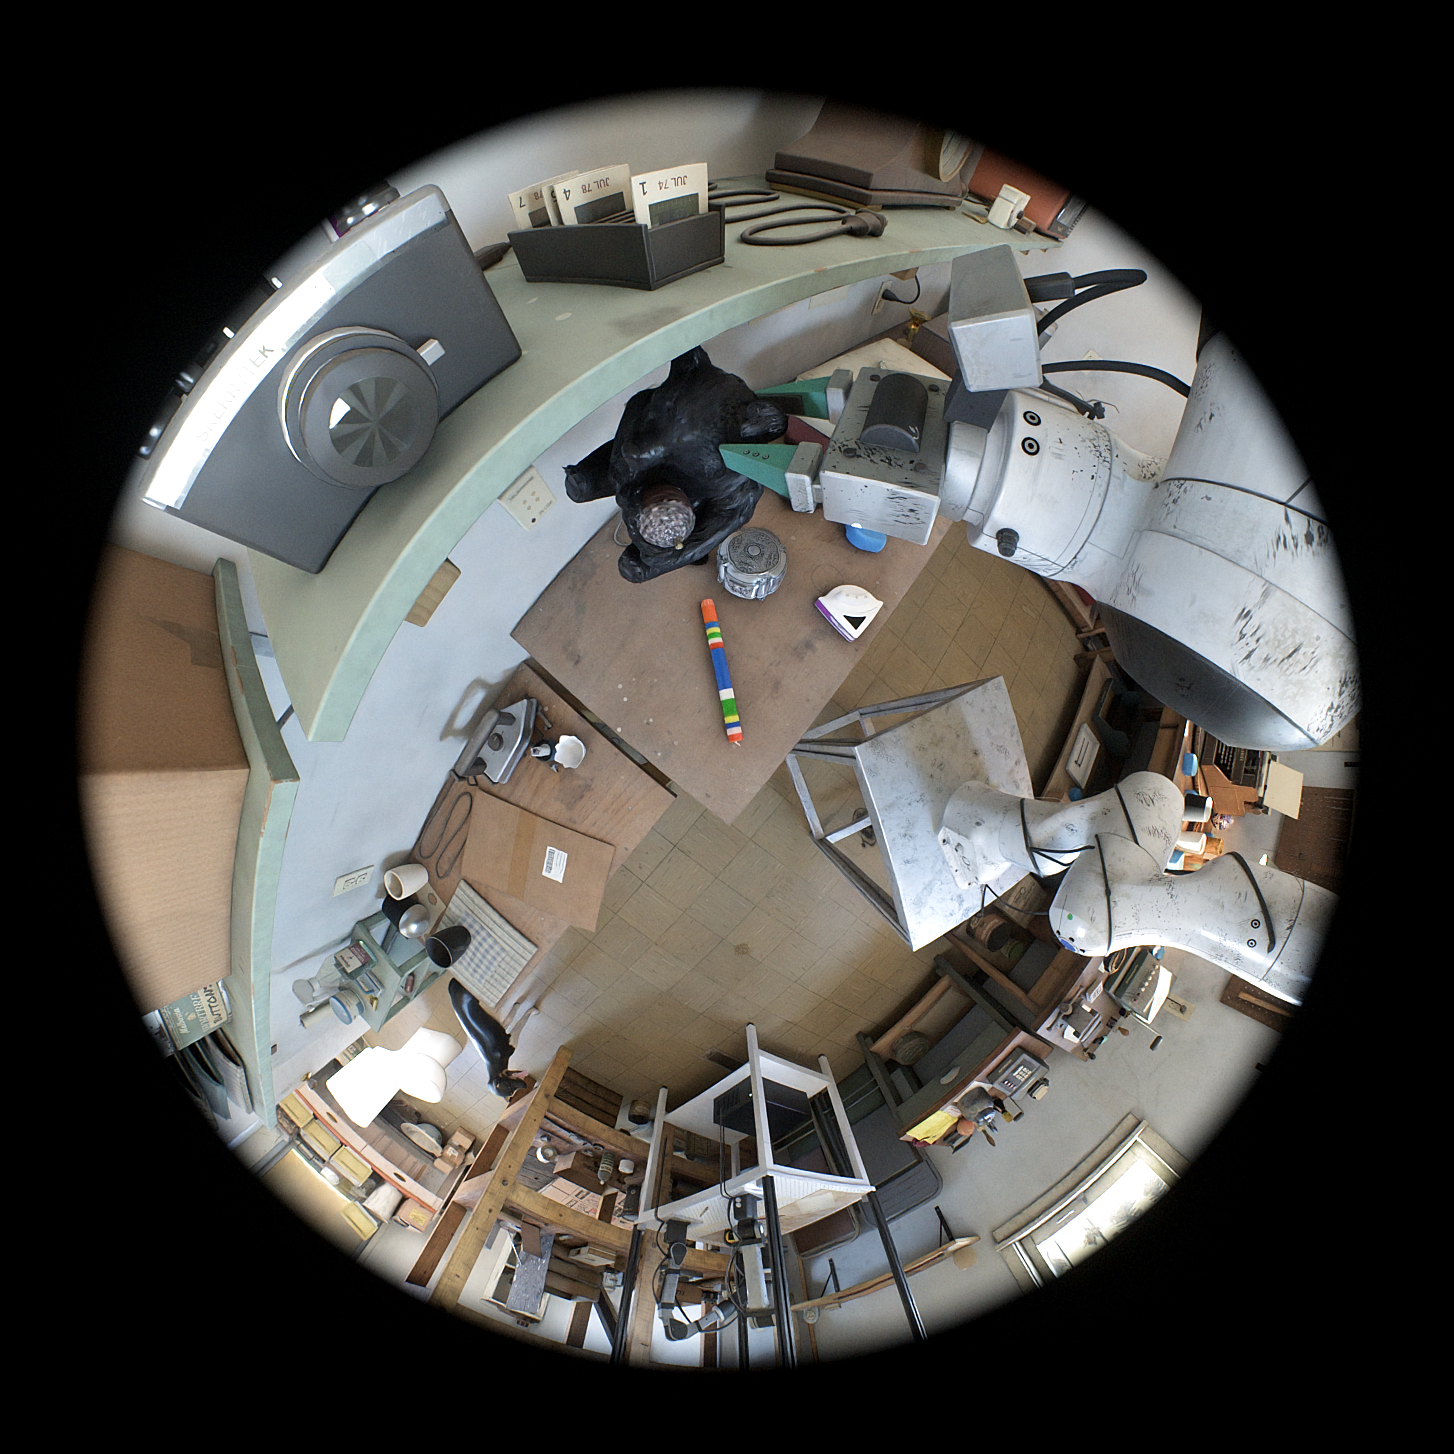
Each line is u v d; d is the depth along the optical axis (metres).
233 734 0.082
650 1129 1.312
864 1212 0.583
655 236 0.058
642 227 0.051
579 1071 1.384
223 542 0.092
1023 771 0.563
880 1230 0.374
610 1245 0.443
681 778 0.594
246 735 0.087
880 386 0.111
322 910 0.416
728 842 1.440
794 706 0.598
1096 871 0.222
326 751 0.326
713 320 0.091
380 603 0.082
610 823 0.690
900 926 0.604
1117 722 1.220
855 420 0.122
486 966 0.661
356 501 0.074
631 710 0.598
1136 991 0.460
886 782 0.563
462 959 0.663
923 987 1.405
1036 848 0.334
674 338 0.090
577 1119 1.007
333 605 0.078
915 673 1.465
